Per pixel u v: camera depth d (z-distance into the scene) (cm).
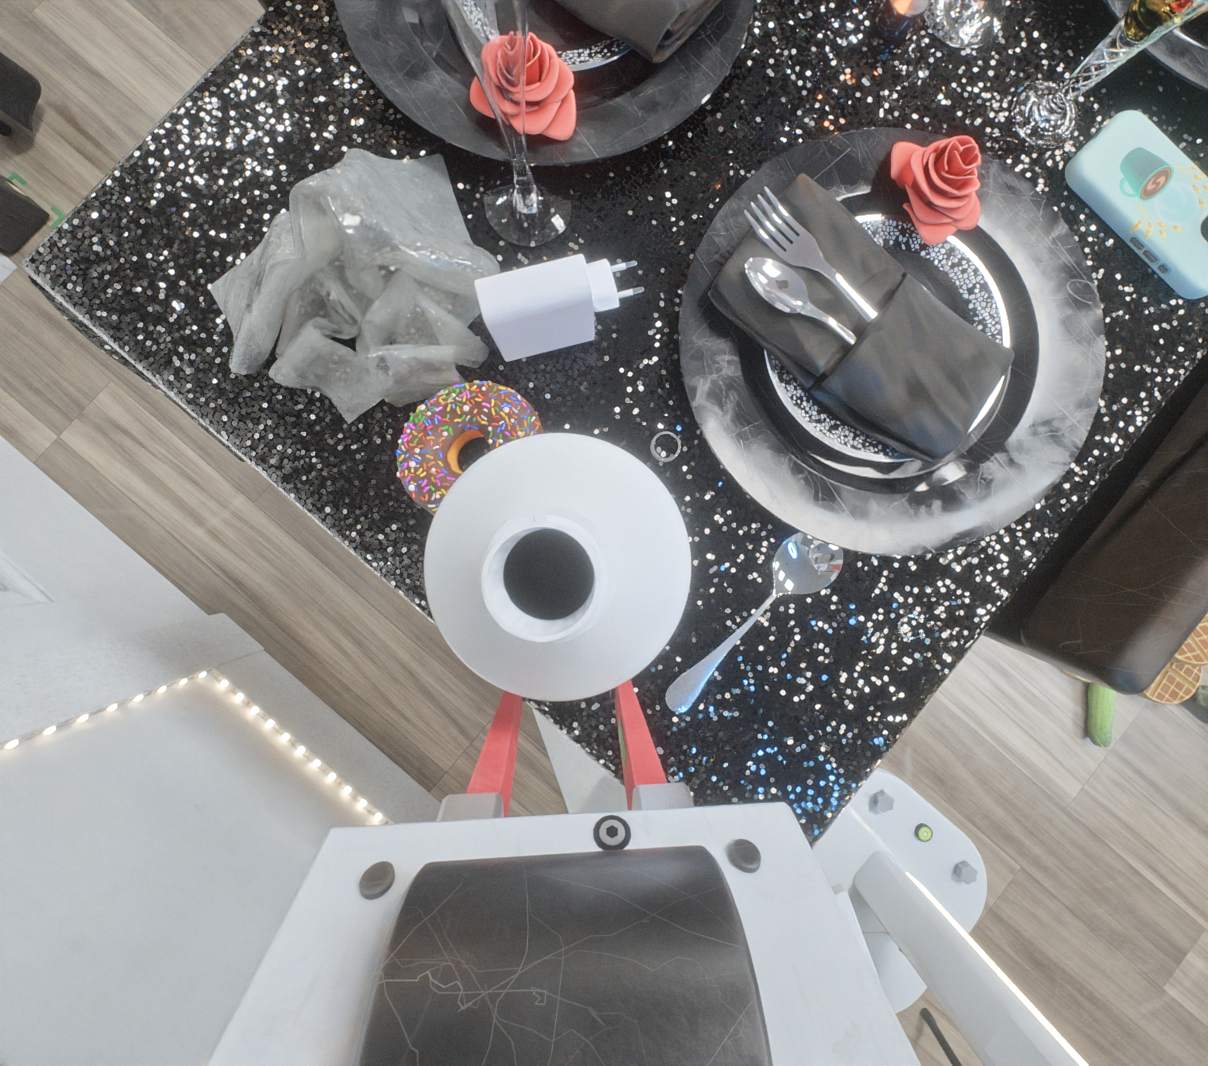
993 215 35.2
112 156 109.3
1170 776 111.1
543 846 9.3
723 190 36.3
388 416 34.8
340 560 107.2
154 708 78.3
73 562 91.0
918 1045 106.8
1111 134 36.2
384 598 107.2
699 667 34.2
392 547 34.4
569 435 13.3
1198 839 110.7
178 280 34.8
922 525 33.9
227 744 82.3
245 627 106.0
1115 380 36.6
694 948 6.3
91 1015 47.6
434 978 5.9
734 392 34.1
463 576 11.7
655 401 35.5
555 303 28.3
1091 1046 108.0
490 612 9.1
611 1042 5.6
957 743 109.9
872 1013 7.0
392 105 35.8
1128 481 38.5
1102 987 108.6
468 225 35.6
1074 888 109.4
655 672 34.6
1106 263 37.0
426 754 106.1
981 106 37.2
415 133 35.8
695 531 35.1
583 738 34.3
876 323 31.9
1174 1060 108.5
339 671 106.2
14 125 108.9
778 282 32.2
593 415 35.3
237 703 90.8
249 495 107.2
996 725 110.3
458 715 106.6
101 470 106.4
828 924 8.1
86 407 106.8
